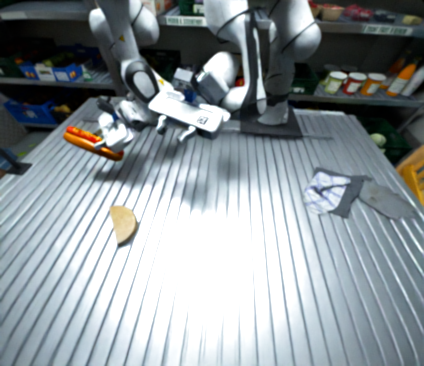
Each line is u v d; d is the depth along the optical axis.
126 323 0.425
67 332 0.413
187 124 0.460
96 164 0.750
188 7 1.220
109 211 0.620
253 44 0.463
